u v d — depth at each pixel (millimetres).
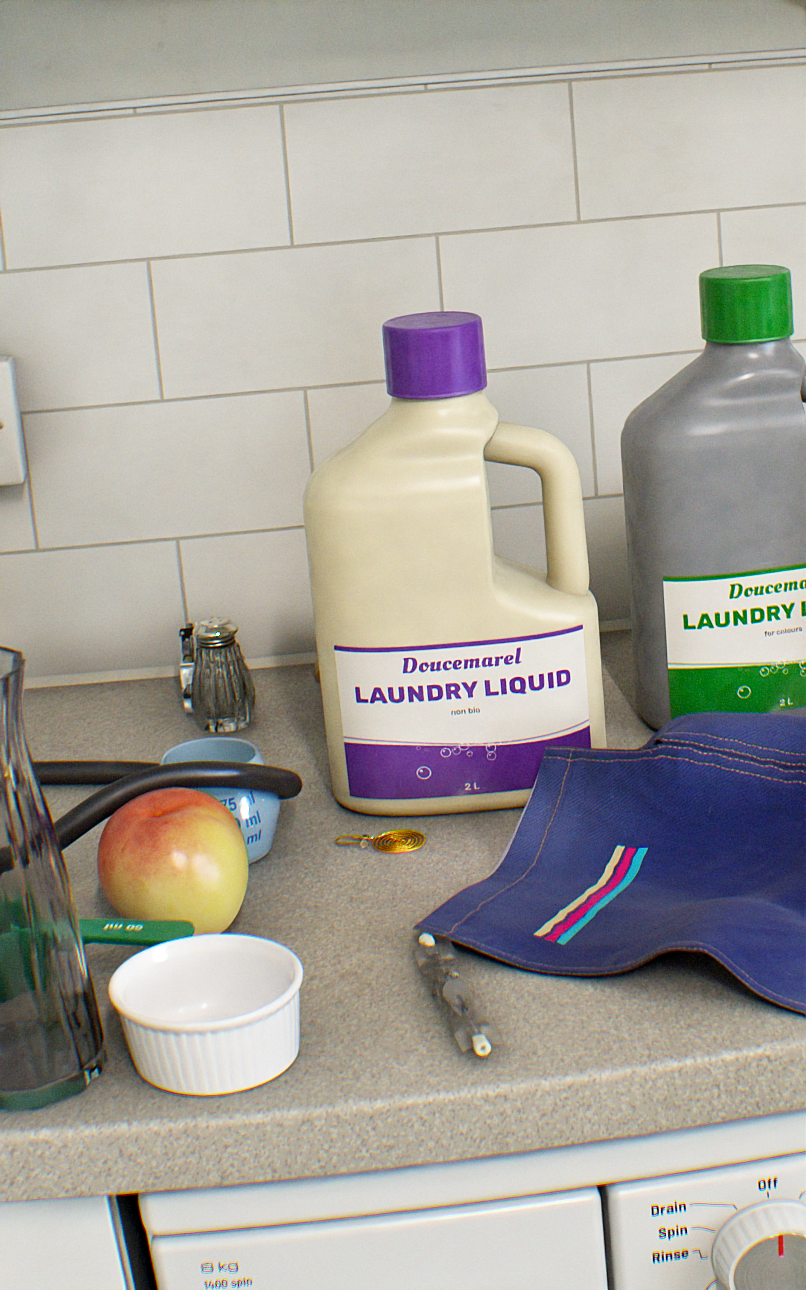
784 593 1234
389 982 947
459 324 1129
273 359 1398
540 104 1407
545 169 1413
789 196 1447
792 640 1240
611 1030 890
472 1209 870
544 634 1137
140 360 1381
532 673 1138
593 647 1159
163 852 970
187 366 1388
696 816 1058
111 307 1373
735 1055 863
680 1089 860
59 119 1350
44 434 1376
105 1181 819
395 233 1401
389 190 1396
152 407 1387
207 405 1394
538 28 1410
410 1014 914
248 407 1399
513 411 1432
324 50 1386
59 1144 813
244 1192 849
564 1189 877
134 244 1370
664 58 1417
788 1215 881
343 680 1137
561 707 1146
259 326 1393
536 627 1136
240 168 1376
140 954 897
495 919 992
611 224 1427
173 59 1368
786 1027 881
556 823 1082
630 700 1317
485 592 1127
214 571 1410
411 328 1125
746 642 1233
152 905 966
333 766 1158
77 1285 845
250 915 1026
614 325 1437
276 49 1380
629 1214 880
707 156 1432
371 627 1127
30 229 1356
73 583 1393
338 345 1404
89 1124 819
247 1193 849
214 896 973
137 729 1305
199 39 1370
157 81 1368
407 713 1133
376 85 1384
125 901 973
